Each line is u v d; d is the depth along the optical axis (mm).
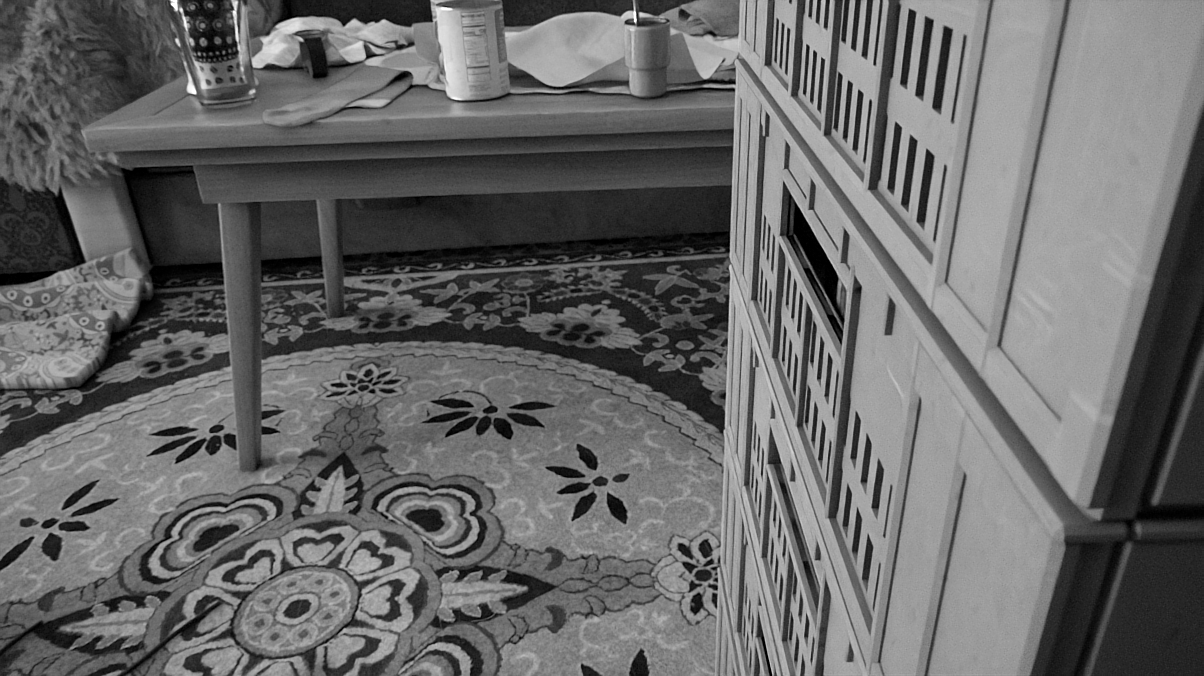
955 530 203
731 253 550
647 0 1742
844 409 304
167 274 1881
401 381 1457
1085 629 162
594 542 1097
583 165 1063
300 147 1004
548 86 1089
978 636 192
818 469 352
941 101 219
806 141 347
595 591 1023
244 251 1121
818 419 349
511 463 1247
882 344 263
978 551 191
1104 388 137
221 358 1547
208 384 1469
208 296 1776
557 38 1150
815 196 330
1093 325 140
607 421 1332
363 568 1070
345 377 1474
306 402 1409
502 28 1015
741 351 540
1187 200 121
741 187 515
